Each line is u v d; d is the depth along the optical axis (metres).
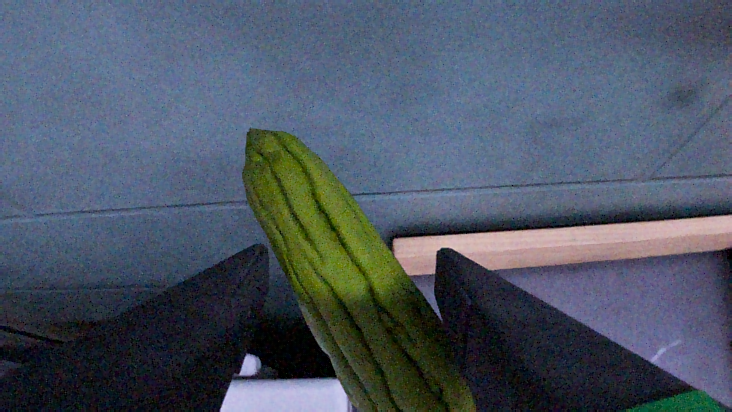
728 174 0.375
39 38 0.200
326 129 0.293
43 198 0.357
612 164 0.351
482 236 0.444
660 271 0.495
